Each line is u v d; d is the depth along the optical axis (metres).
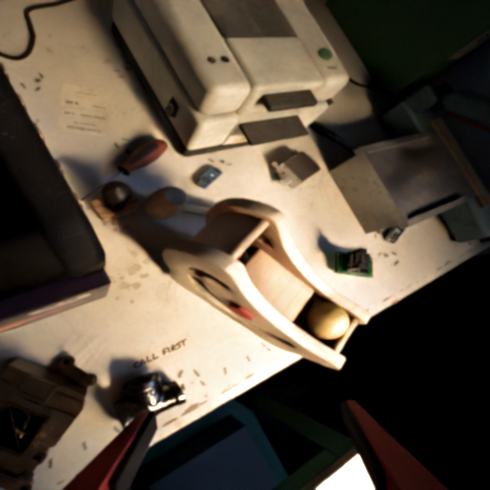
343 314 0.336
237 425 0.783
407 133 0.587
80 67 0.424
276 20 0.393
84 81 0.421
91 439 0.320
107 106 0.423
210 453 0.723
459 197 0.536
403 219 0.460
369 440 0.084
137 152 0.396
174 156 0.441
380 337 1.385
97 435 0.323
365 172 0.481
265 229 0.293
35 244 0.139
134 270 0.381
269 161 0.500
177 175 0.435
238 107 0.362
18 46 0.400
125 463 0.082
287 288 0.341
